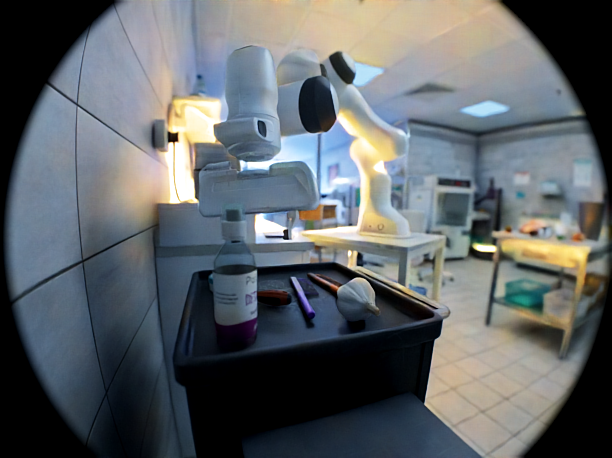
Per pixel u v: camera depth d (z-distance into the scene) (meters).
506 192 4.843
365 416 0.298
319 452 0.249
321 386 0.315
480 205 5.417
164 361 0.787
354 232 1.092
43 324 0.216
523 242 1.853
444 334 2.021
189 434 0.849
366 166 1.002
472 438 1.038
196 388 0.260
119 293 0.448
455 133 5.100
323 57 2.706
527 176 4.423
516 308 1.901
